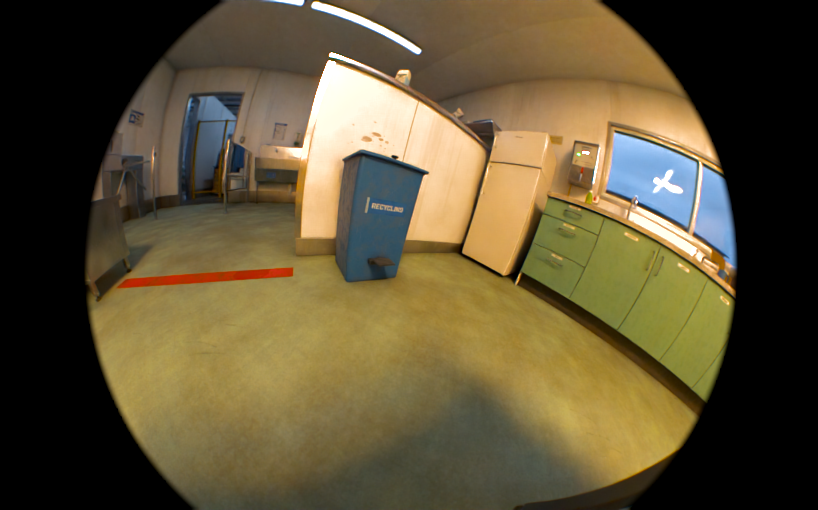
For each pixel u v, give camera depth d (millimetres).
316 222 909
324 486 122
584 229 849
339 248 869
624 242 592
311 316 535
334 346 455
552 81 896
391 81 669
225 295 435
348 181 691
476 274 1376
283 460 136
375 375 405
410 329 617
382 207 720
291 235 1203
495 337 662
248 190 2109
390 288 859
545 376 462
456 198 1497
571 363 525
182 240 572
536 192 1134
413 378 423
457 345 584
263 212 1734
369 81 627
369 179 623
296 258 884
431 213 1408
